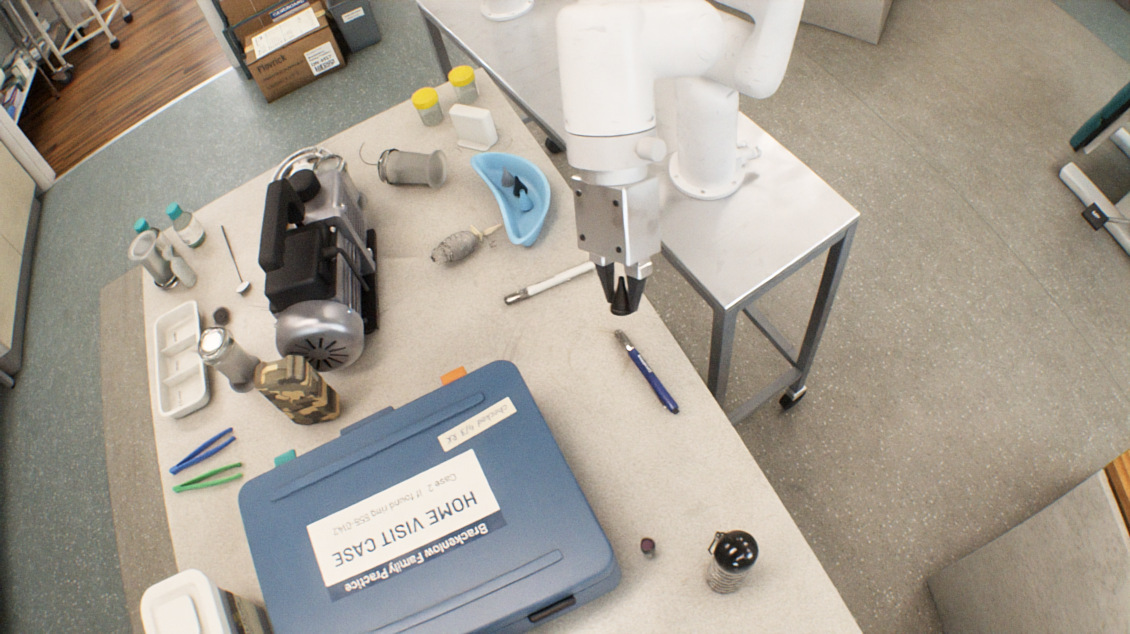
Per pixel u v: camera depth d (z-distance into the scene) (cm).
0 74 244.7
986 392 150.0
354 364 91.0
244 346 96.0
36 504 177.1
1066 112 196.6
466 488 65.9
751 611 65.4
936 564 130.5
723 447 76.4
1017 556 89.0
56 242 251.2
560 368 85.7
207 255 108.4
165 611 59.5
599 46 48.6
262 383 76.3
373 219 105.3
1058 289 160.4
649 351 84.9
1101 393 140.7
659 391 80.5
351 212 94.4
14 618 153.4
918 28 231.4
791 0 73.6
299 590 62.1
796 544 68.5
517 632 66.0
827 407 157.6
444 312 93.2
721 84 90.7
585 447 79.4
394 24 282.8
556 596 59.0
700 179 104.2
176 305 103.4
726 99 91.3
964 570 109.6
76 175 277.5
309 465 69.9
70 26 352.1
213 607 60.0
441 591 60.4
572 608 67.4
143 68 322.0
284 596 61.9
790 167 106.7
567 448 79.7
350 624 59.5
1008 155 189.9
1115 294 154.8
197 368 93.4
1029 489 133.5
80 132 301.5
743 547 55.2
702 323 176.6
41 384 206.1
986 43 222.4
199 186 246.3
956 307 164.8
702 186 105.4
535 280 93.6
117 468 180.5
